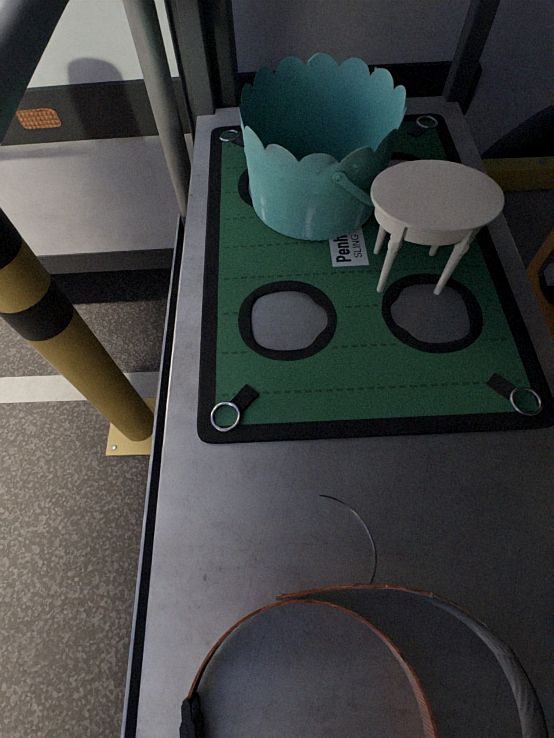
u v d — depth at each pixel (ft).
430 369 1.402
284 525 1.206
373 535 1.181
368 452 1.292
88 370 2.976
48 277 2.358
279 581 1.139
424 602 1.099
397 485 1.242
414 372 1.399
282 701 1.016
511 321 1.473
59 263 4.207
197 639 1.085
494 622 1.070
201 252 1.704
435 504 1.212
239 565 1.162
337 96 1.686
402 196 1.269
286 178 1.428
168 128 2.136
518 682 0.952
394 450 1.291
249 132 1.389
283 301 1.570
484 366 1.396
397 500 1.222
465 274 1.578
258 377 1.411
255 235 1.720
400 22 2.443
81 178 3.356
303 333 1.501
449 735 0.970
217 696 1.027
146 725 1.006
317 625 1.087
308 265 1.633
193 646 1.078
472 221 1.212
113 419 3.732
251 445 1.320
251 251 1.680
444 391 1.363
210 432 1.337
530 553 1.140
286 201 1.528
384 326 1.488
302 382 1.402
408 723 0.985
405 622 1.080
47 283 2.337
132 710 1.577
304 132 1.823
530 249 2.903
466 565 1.134
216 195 1.843
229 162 1.943
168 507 1.244
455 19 2.429
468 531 1.174
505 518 1.184
